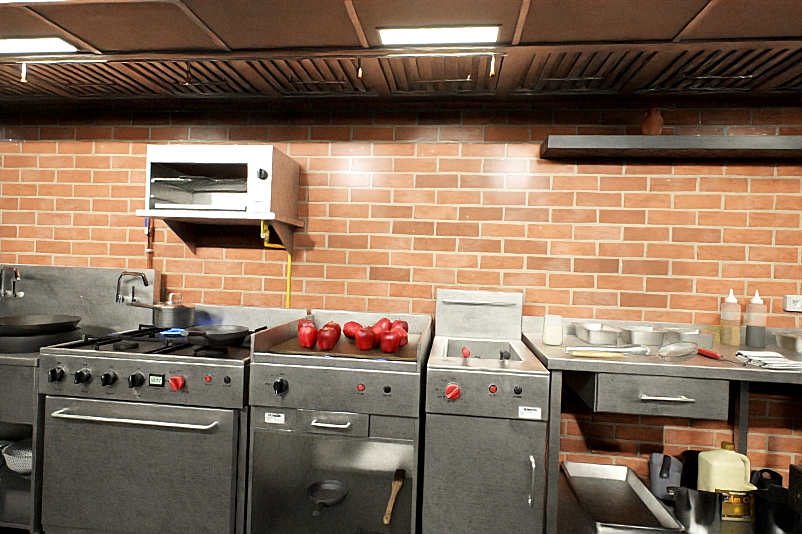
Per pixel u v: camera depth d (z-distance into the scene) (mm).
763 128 2114
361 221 2336
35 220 2557
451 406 1503
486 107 2263
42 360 1680
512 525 1497
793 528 1621
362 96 2250
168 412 1619
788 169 2099
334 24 1600
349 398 1543
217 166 2080
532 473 1447
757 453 2109
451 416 1523
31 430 2467
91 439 1654
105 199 2505
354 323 1959
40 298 2415
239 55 1844
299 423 1572
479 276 2263
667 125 2165
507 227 2250
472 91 2167
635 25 1538
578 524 1735
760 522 1680
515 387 1477
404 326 2002
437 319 2138
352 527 1789
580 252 2207
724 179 2132
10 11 1589
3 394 1721
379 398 1531
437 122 2292
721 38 1602
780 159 2097
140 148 2482
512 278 2246
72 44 1819
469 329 2120
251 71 1997
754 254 2114
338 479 2180
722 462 1803
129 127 2490
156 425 1575
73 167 2529
